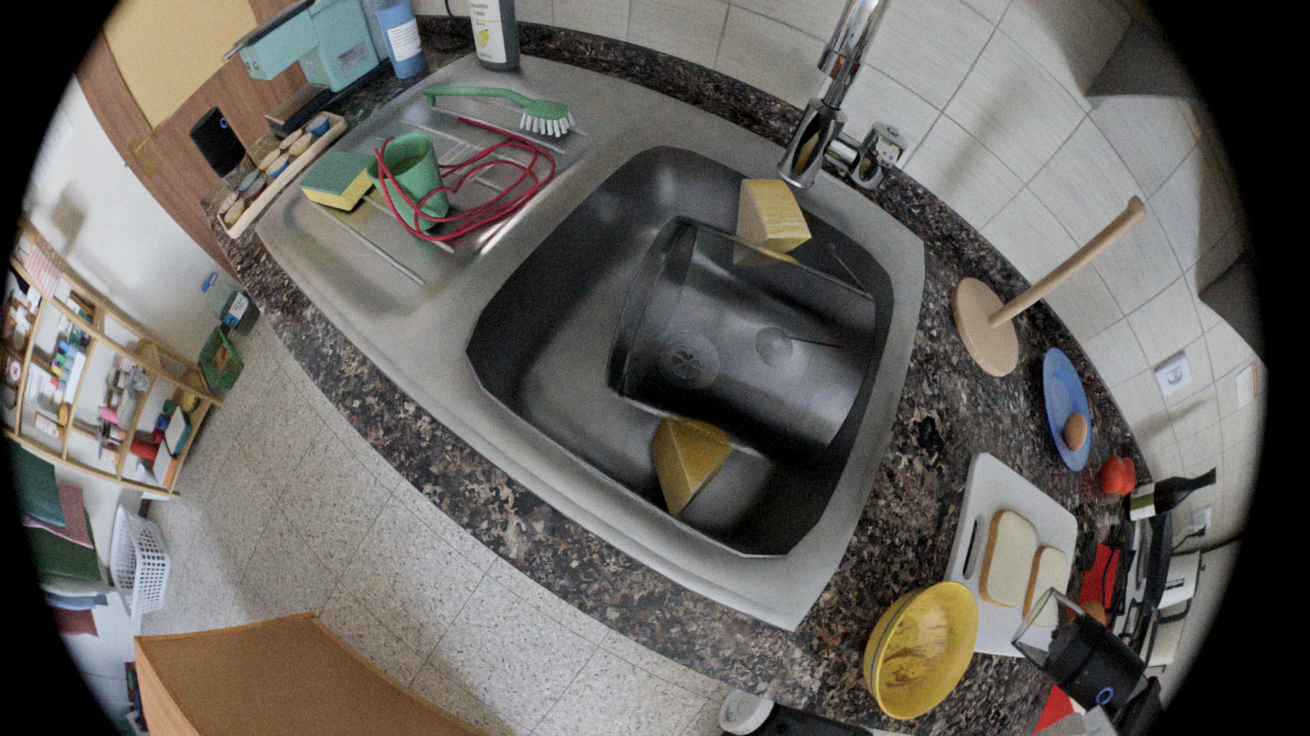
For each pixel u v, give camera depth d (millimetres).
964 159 331
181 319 887
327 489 1037
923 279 383
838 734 707
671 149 417
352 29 357
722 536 389
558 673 919
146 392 636
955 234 410
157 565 644
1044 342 387
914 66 282
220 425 1039
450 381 298
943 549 275
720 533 398
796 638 247
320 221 363
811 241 426
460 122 433
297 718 395
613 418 459
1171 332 163
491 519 267
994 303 377
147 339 691
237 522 919
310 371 291
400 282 339
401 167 325
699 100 470
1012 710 186
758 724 729
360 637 871
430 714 755
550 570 257
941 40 231
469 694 857
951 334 364
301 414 1115
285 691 449
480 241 360
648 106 448
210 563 816
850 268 418
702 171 432
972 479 292
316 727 414
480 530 263
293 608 854
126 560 519
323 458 1073
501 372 394
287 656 576
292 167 371
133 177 382
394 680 827
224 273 1048
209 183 703
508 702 863
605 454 441
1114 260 225
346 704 572
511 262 342
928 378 339
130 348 624
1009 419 332
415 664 870
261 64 260
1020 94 208
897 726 206
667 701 905
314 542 963
